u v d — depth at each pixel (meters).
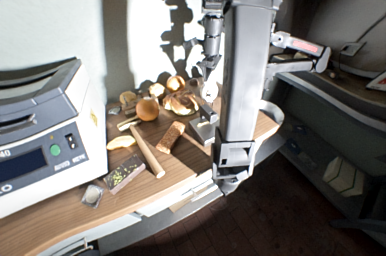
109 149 0.376
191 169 0.333
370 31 0.656
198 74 0.724
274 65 0.513
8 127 0.167
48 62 0.341
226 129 0.199
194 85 0.644
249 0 0.111
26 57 0.303
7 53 0.285
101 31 0.384
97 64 0.448
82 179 0.277
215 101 0.546
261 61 0.148
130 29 0.431
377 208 0.679
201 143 0.392
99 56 0.434
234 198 1.052
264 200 1.019
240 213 0.963
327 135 1.137
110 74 0.499
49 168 0.226
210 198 0.849
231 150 0.219
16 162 0.202
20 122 0.190
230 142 0.205
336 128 1.029
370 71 0.691
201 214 0.974
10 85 0.255
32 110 0.192
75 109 0.252
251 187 1.110
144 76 0.582
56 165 0.233
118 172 0.305
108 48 0.434
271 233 0.830
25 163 0.208
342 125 0.966
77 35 0.348
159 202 0.341
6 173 0.197
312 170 0.933
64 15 0.294
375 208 0.679
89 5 0.312
